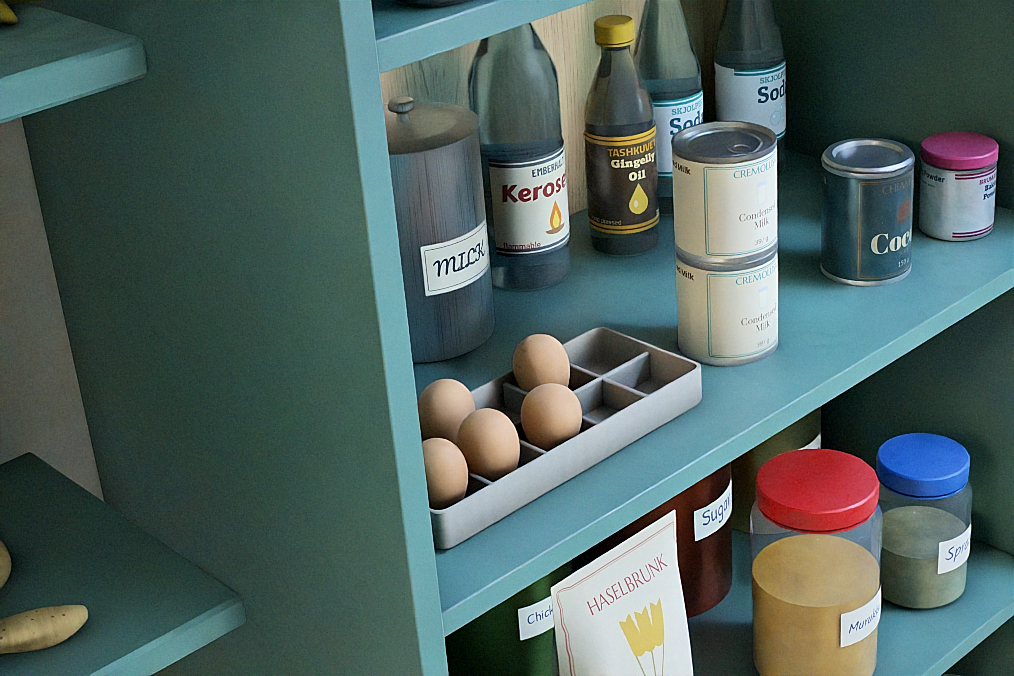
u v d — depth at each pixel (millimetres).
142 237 1061
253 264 969
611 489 1108
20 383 1196
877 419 1671
